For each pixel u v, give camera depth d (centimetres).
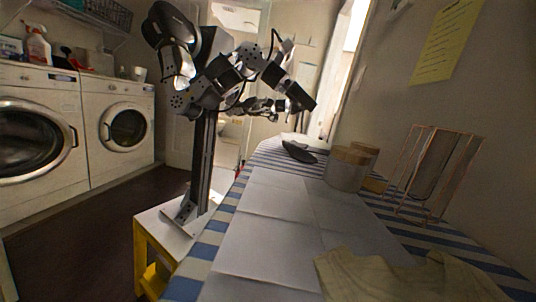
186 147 195.9
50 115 100.2
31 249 87.9
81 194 132.4
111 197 135.7
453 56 36.9
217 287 11.3
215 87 39.1
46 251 88.4
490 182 26.5
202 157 62.9
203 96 38.0
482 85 30.4
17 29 129.0
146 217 66.8
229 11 321.3
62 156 110.1
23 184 98.3
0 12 120.2
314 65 186.1
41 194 107.1
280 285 12.3
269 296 11.4
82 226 106.2
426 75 43.0
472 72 32.5
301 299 11.7
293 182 30.0
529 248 21.4
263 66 37.4
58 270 81.4
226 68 37.6
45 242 92.6
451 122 34.5
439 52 40.7
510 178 24.4
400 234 21.3
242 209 19.9
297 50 183.8
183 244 58.6
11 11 124.6
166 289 10.7
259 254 14.4
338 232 19.3
